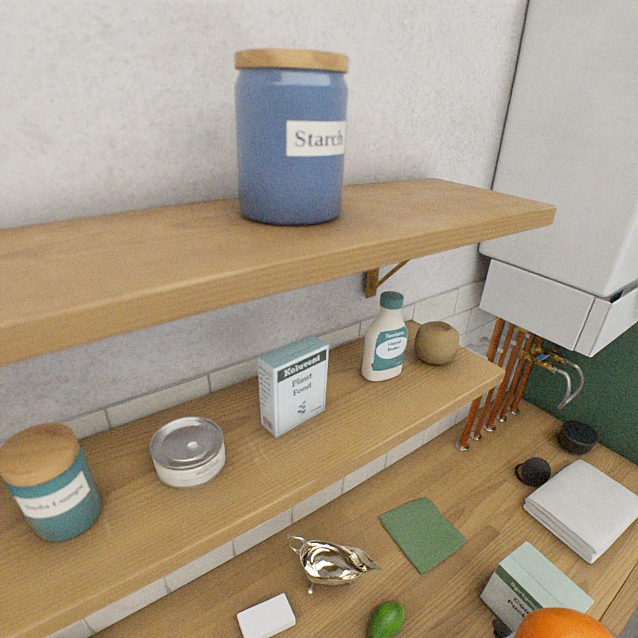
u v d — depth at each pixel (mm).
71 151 397
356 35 524
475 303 1019
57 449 373
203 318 578
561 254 768
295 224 398
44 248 329
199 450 476
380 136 623
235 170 511
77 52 363
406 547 911
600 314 739
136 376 553
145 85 410
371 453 540
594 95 643
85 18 354
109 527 416
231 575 844
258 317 636
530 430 1271
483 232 470
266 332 659
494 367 711
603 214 687
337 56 341
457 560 889
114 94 397
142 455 508
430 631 755
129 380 549
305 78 336
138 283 272
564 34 649
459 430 1267
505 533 949
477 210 501
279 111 346
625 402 1129
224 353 627
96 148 409
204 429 507
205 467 463
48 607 340
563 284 785
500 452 1187
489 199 567
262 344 665
